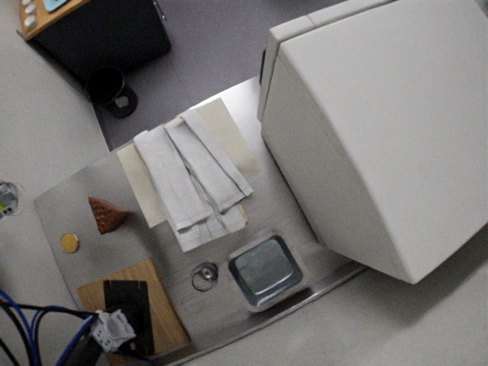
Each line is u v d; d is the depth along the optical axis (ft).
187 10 5.845
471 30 1.034
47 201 2.281
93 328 1.490
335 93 0.976
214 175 2.242
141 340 2.030
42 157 2.763
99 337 1.445
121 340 1.653
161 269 2.198
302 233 2.236
